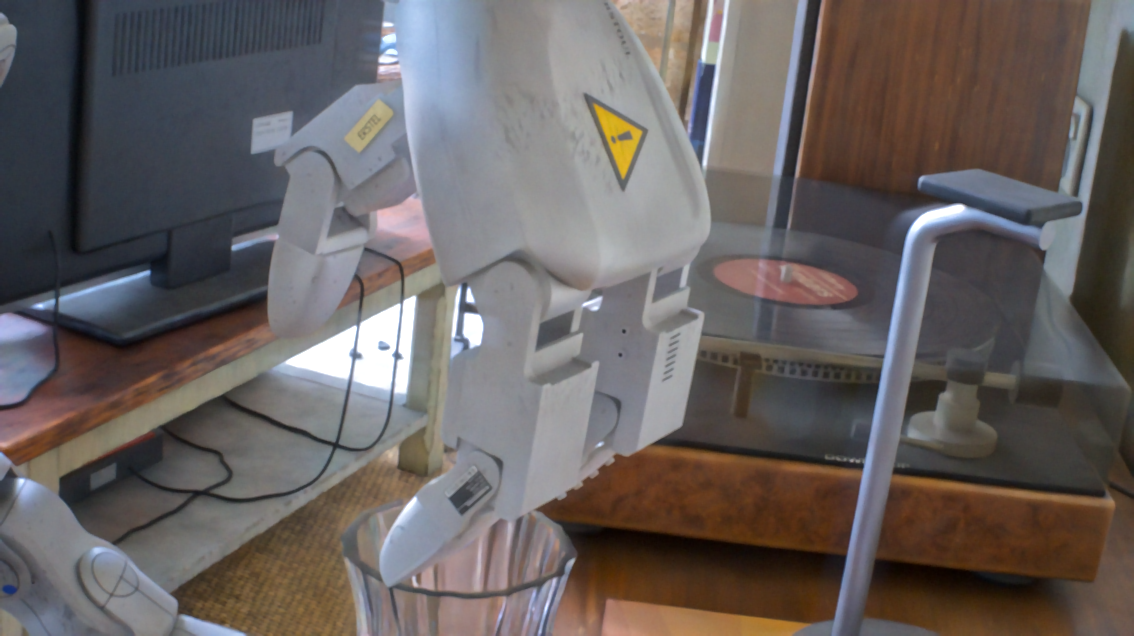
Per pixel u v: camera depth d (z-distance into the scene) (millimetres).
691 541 997
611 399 451
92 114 2072
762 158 1641
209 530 2431
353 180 442
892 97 1317
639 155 416
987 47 1297
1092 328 1427
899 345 799
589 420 455
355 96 436
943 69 1306
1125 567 1027
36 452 1867
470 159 388
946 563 954
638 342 443
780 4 1596
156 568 2297
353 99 437
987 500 941
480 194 387
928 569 996
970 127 1317
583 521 956
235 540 2423
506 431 399
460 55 392
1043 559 951
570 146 392
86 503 2457
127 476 2539
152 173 2204
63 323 2178
